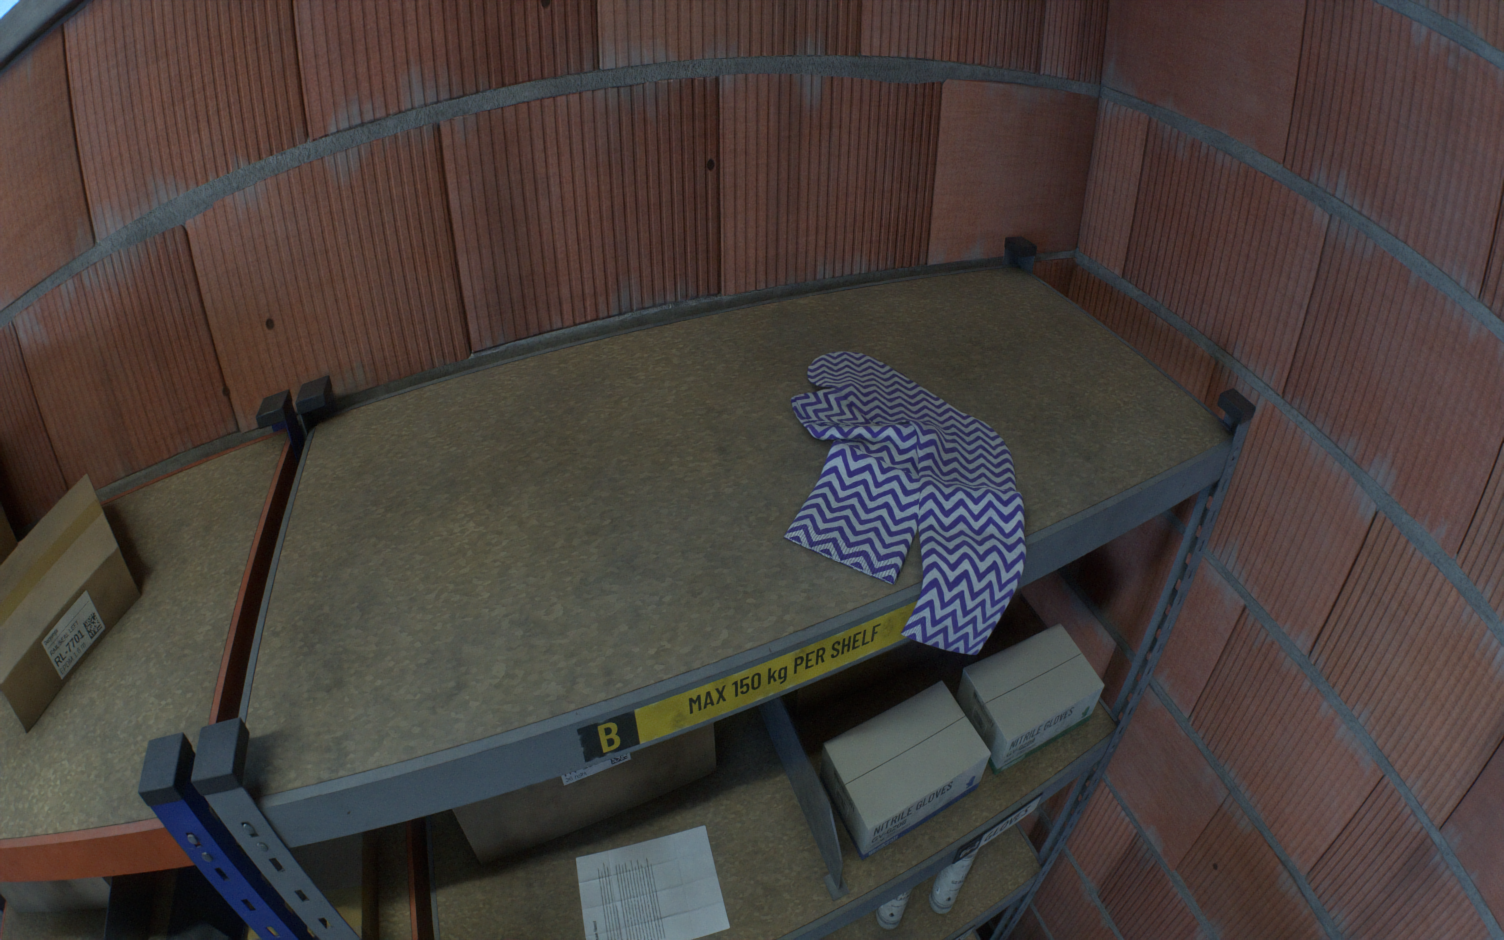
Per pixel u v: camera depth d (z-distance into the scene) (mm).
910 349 729
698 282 801
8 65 253
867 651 467
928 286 865
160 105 412
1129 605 1067
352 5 482
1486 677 403
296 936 369
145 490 529
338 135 538
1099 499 541
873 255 887
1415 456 507
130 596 402
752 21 671
